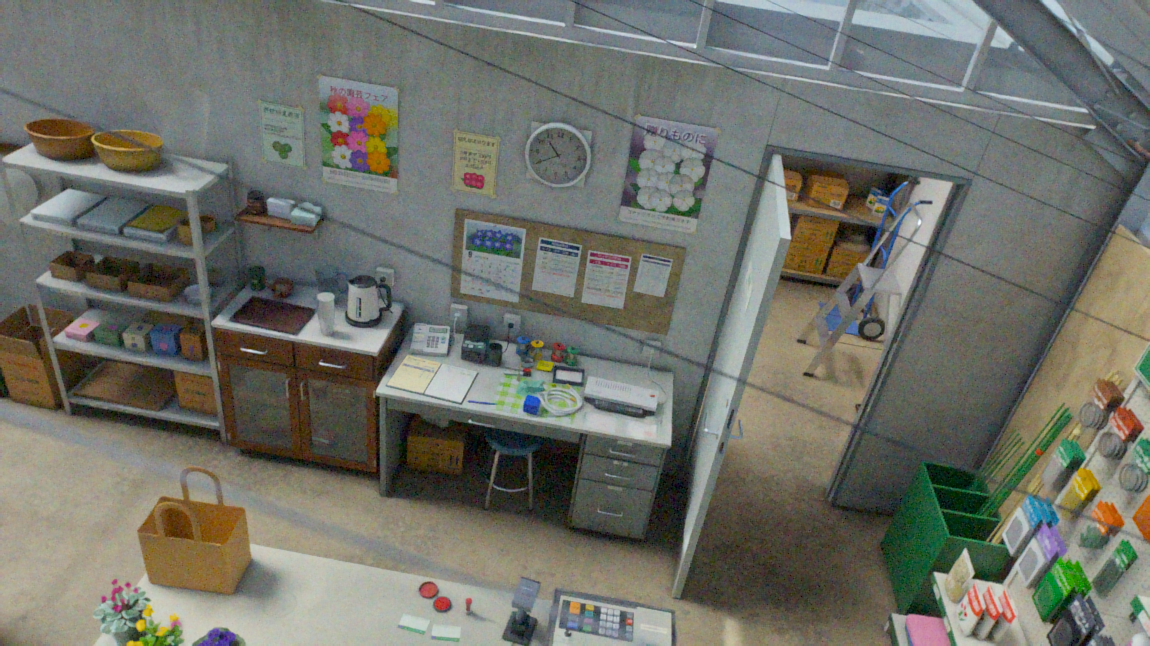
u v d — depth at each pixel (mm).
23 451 4104
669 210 3716
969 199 3521
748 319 3185
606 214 3772
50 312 4367
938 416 4143
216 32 3540
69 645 3278
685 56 3384
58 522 3771
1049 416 3649
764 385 5428
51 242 4251
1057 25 3068
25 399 4369
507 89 3515
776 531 4318
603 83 3449
